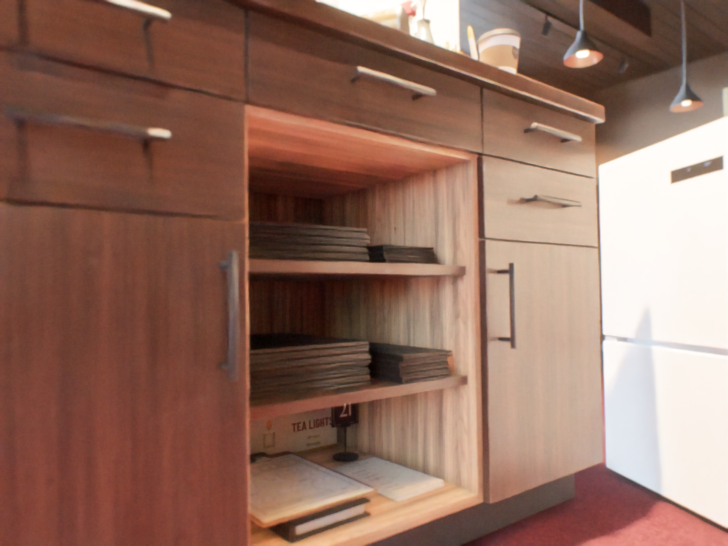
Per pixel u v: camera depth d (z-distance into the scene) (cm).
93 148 61.5
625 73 650.5
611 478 143.2
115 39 63.3
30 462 56.9
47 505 57.7
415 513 93.0
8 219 56.4
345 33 81.6
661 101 645.3
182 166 67.6
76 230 60.2
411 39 89.2
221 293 70.2
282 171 111.1
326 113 81.0
